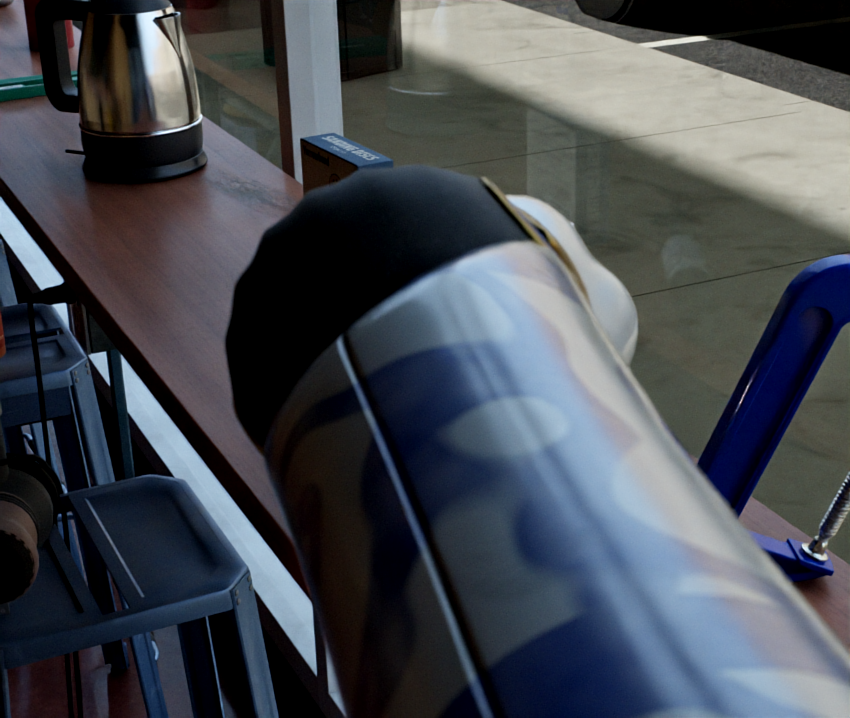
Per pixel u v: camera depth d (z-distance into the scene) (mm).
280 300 294
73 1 2005
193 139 2026
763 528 1137
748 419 1017
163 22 1953
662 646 163
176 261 1716
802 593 1054
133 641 2395
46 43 2047
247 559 2817
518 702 163
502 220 300
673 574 177
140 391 3523
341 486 228
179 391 1389
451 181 305
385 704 186
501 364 232
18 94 2449
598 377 235
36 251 4454
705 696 153
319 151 1637
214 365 1442
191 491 1873
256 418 303
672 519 191
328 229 294
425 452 216
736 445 1024
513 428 213
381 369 242
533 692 163
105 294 1624
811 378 1002
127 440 3078
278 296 294
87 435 2272
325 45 2055
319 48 2053
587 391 227
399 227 291
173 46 1973
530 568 182
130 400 3478
